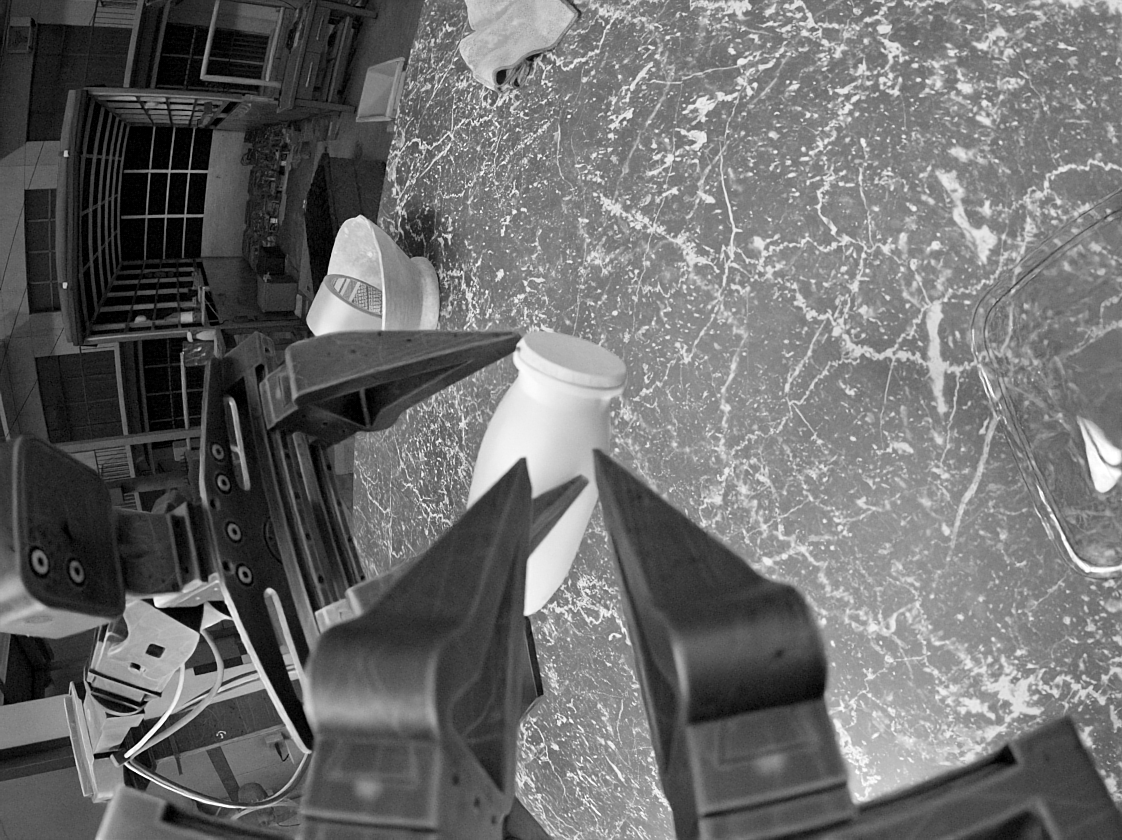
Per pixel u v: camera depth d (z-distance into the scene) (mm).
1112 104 127
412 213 606
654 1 307
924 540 230
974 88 175
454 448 575
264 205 4699
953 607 217
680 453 351
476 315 517
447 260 550
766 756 54
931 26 181
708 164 304
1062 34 133
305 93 2568
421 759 59
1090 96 133
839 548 269
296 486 168
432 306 564
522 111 433
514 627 105
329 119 3260
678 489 355
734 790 51
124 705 213
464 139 507
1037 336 177
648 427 370
